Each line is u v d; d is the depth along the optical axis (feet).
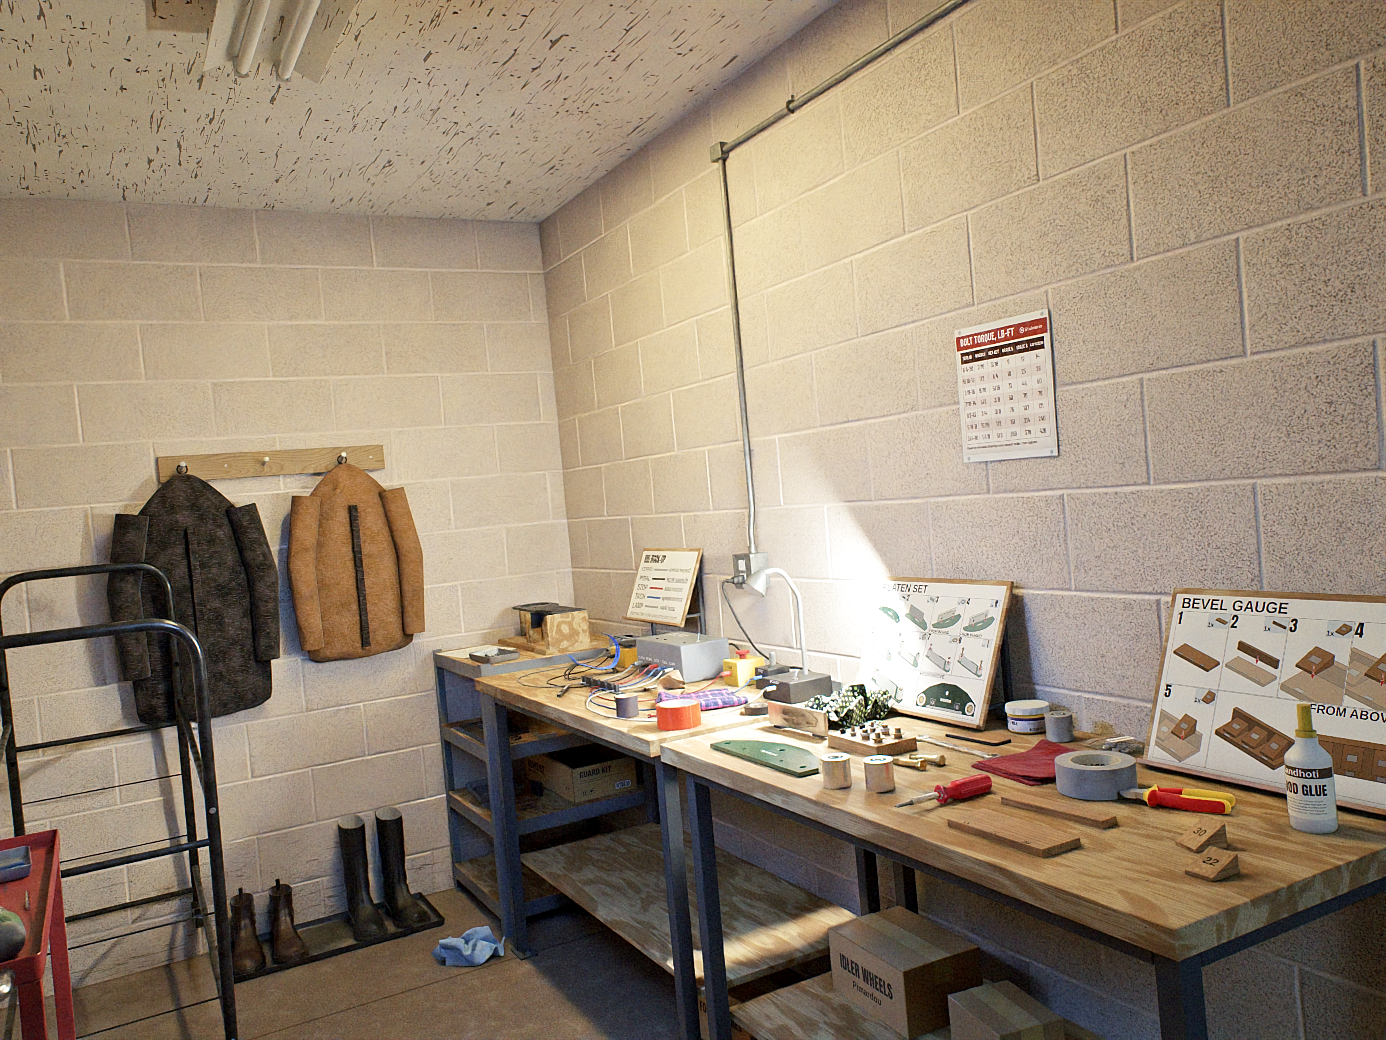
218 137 10.523
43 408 11.863
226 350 12.739
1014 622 7.635
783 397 9.894
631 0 8.385
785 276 9.692
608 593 13.747
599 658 12.362
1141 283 6.487
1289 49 5.615
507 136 11.160
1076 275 6.897
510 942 11.986
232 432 12.753
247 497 12.817
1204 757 5.913
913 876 8.640
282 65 8.205
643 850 11.612
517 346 14.441
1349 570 5.581
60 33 8.179
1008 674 7.580
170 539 12.065
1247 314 5.930
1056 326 7.070
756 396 10.290
